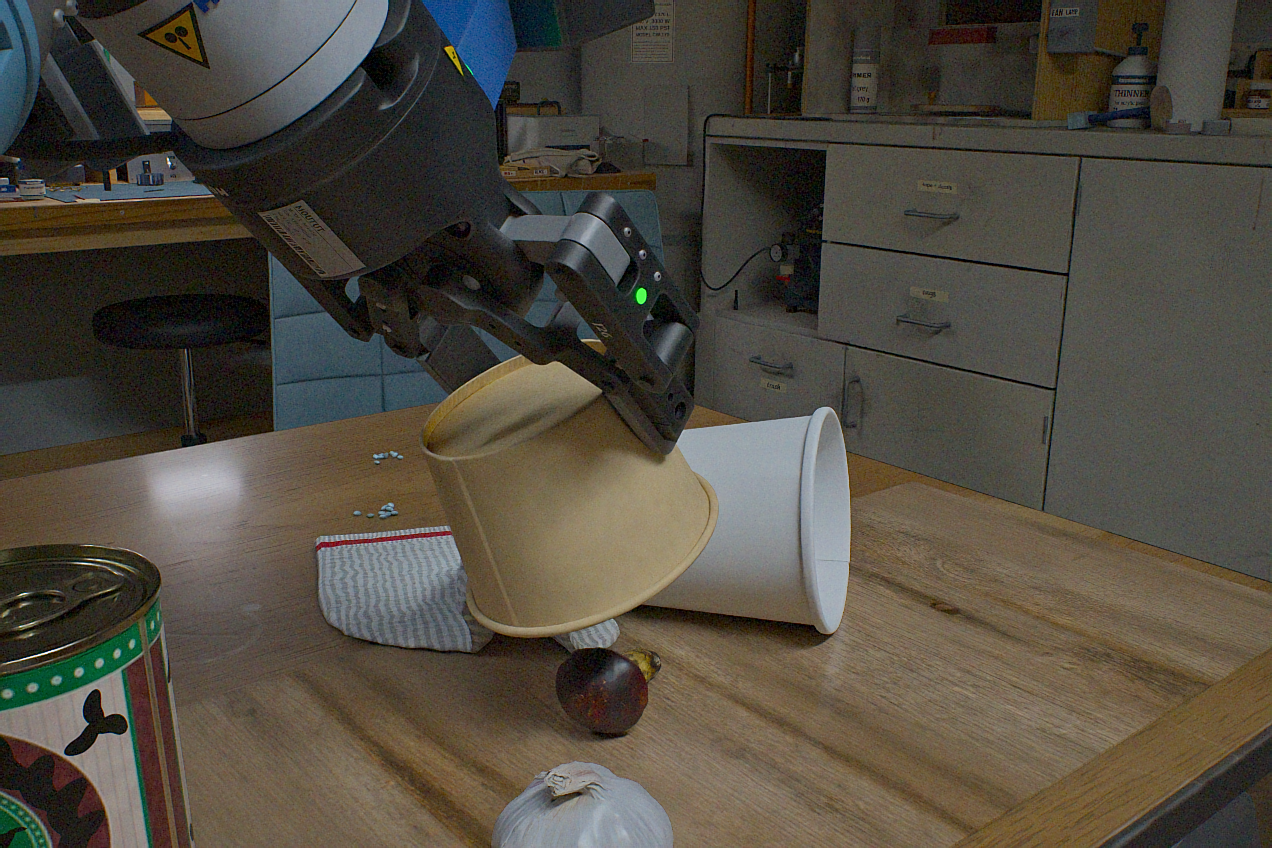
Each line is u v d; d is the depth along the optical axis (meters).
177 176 2.338
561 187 2.503
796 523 0.475
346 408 1.933
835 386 2.496
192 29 0.264
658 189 2.953
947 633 0.520
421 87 0.296
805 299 2.732
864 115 2.459
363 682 0.473
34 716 0.277
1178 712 0.458
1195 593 0.563
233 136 0.288
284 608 0.542
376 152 0.292
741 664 0.490
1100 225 1.976
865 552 0.609
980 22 2.553
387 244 0.309
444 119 0.303
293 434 0.809
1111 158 1.960
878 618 0.534
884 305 2.358
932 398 2.305
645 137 2.915
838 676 0.481
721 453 0.501
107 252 2.626
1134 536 2.022
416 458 0.759
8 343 2.541
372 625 0.514
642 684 0.424
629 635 0.515
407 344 0.408
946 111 2.383
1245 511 1.867
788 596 0.487
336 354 1.935
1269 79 2.158
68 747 0.283
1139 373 1.966
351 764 0.417
